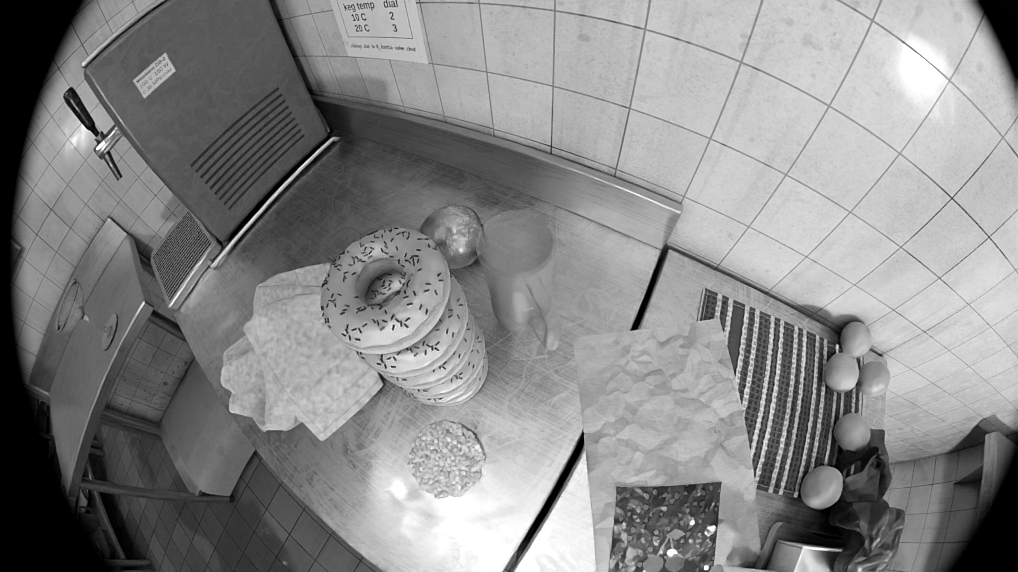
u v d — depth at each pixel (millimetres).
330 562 767
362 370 382
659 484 318
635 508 305
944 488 314
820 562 215
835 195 274
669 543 278
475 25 347
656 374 389
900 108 160
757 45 217
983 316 177
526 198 544
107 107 183
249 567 676
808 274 377
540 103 409
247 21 343
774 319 416
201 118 358
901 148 183
